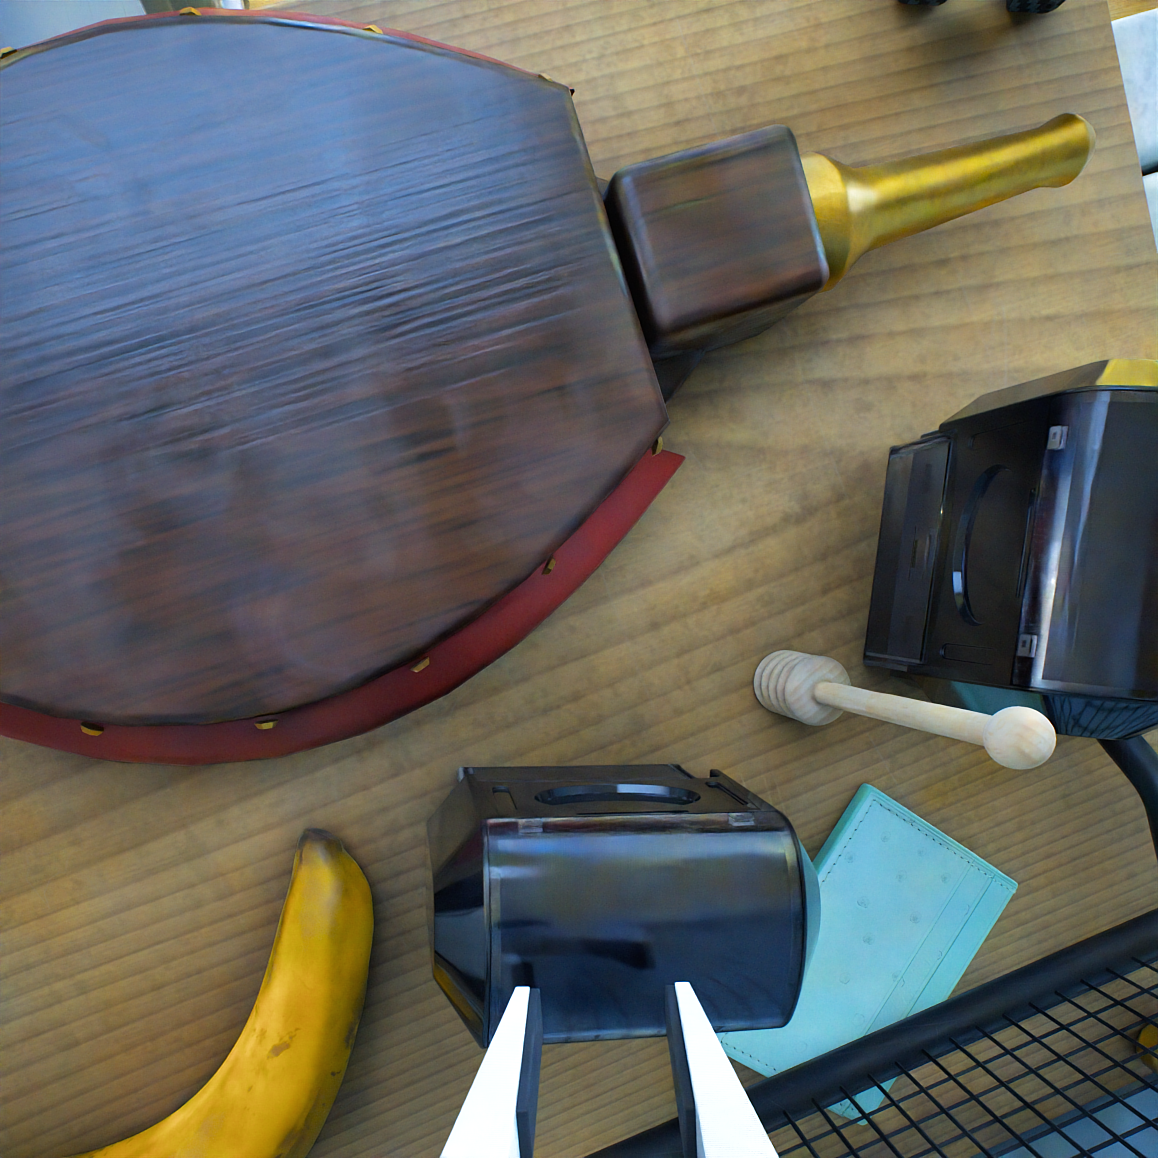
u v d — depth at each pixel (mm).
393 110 183
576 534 214
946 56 249
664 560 251
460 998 169
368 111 183
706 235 197
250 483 187
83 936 235
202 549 187
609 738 254
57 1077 238
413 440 191
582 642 250
